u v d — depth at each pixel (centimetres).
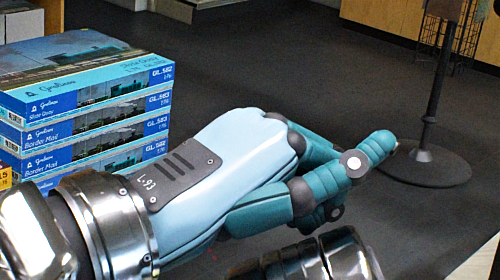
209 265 239.9
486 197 304.5
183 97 362.8
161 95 214.3
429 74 436.5
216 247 249.6
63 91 185.6
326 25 504.3
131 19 466.5
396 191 300.2
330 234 36.0
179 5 472.0
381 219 278.8
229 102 363.8
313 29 492.3
